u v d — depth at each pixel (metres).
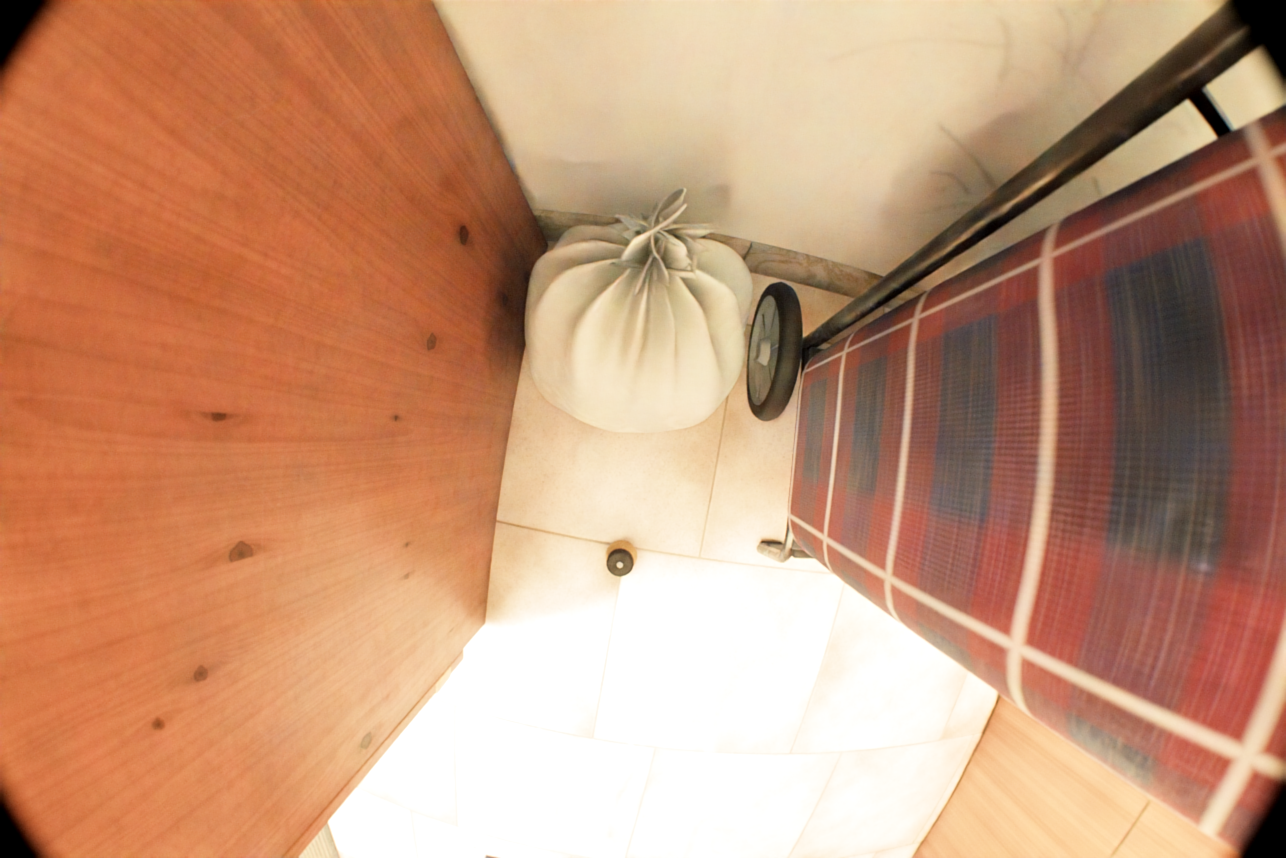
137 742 0.064
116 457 0.079
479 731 0.580
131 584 0.082
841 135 0.280
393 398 0.283
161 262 0.086
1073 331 0.100
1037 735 0.430
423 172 0.246
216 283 0.116
